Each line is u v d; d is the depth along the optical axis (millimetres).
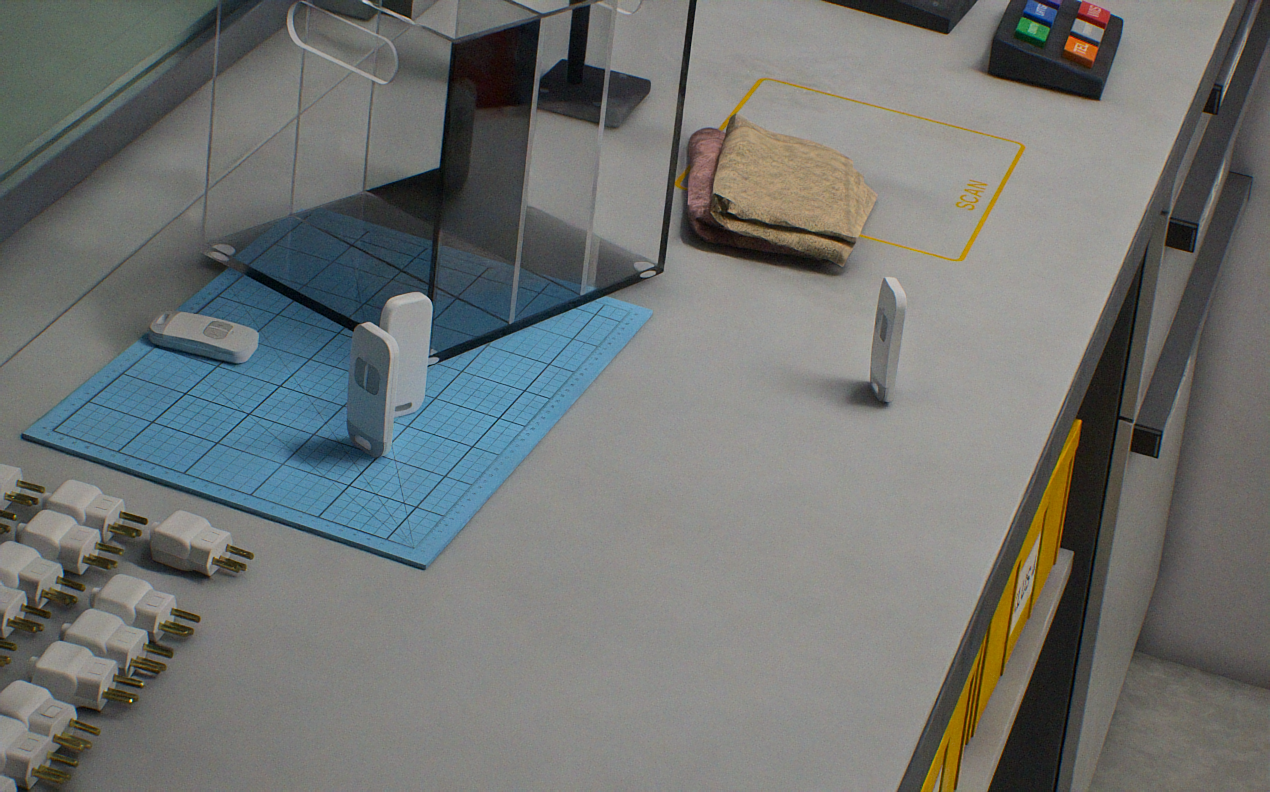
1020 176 2863
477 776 1900
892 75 3044
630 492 2238
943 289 2621
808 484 2286
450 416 2293
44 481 2135
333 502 2159
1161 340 3585
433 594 2078
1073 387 2495
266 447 2213
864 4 3188
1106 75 3090
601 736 1957
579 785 1907
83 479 2145
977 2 3266
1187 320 3703
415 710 1954
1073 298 2642
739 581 2150
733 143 2726
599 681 2013
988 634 3063
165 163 2622
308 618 2030
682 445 2312
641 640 2064
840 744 1988
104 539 2071
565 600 2095
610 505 2217
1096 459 3459
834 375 2450
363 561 2102
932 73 3064
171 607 1993
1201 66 3191
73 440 2183
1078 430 3382
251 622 2016
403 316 2250
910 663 2087
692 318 2503
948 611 2154
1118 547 3562
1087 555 3495
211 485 2155
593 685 2008
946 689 2071
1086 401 3443
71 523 2052
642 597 2113
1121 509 3498
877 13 3186
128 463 2166
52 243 2459
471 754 1920
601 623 2076
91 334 2334
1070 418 2515
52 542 2029
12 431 2189
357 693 1961
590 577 2126
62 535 2039
